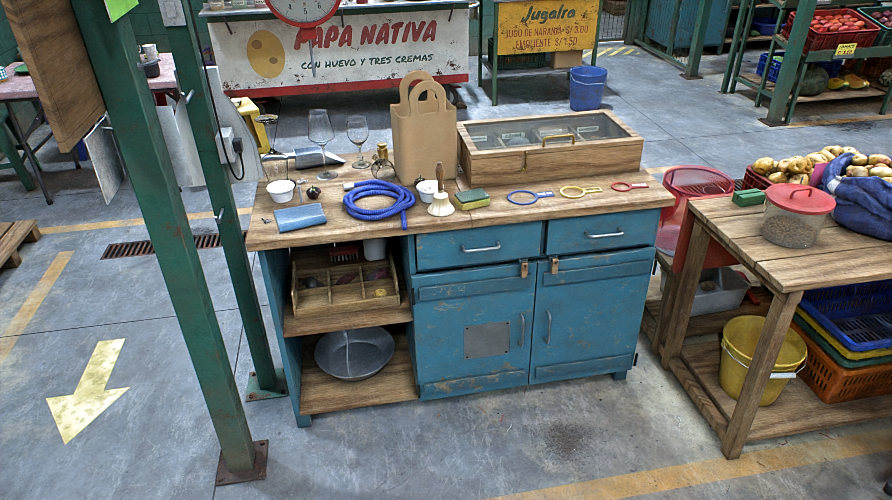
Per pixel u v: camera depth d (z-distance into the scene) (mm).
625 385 2290
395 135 1913
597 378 2324
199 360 1711
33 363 2454
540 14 4663
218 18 4212
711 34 6027
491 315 1985
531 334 2065
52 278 2971
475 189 1845
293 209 1807
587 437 2085
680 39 5997
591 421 2145
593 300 2031
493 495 1899
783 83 4361
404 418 2172
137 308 2752
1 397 2296
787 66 4301
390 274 2154
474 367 2099
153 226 1469
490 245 1834
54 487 1954
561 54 4923
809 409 2054
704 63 5946
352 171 2047
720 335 2522
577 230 1862
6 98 3236
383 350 2331
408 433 2114
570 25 4752
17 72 3524
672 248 2248
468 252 1788
